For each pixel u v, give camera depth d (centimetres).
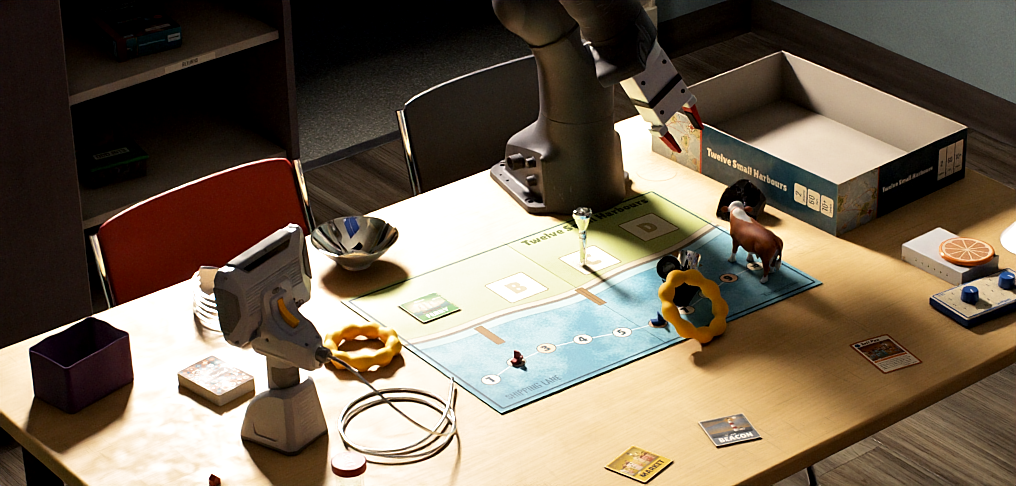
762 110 404.7
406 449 317.1
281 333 310.8
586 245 357.8
